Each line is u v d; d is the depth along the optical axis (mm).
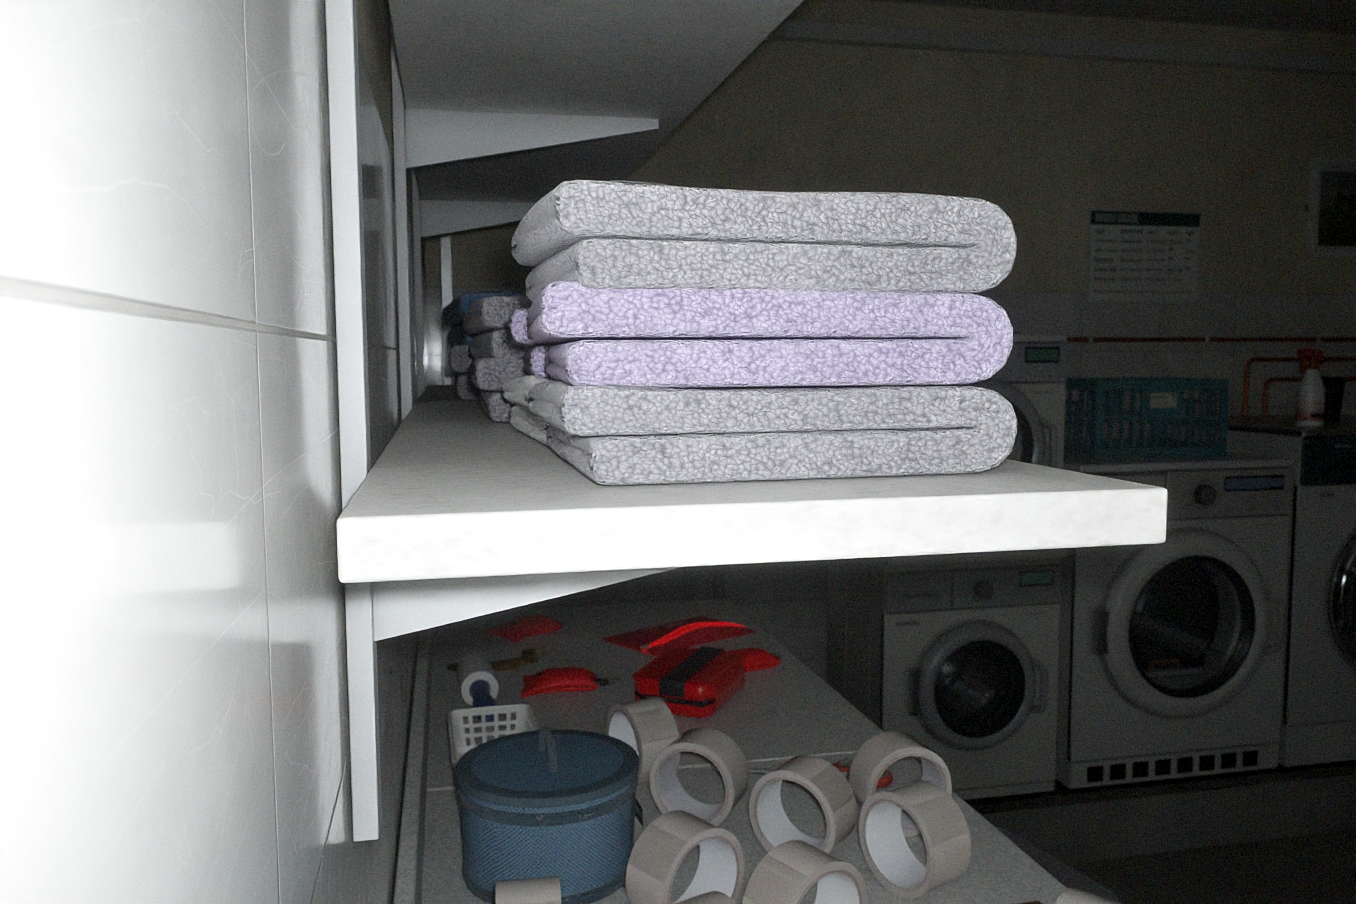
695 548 369
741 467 423
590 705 1498
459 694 1550
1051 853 2882
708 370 421
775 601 3426
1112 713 2877
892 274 431
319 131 458
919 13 3361
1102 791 2898
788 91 3291
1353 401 3841
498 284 3151
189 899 205
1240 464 2894
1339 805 3077
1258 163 3672
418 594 513
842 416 433
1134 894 2738
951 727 2740
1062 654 2891
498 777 969
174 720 197
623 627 1929
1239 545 2919
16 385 129
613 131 1186
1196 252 3642
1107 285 3580
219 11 254
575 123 1176
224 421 248
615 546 362
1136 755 2906
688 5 808
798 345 427
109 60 168
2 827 122
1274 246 3714
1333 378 3192
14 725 126
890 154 3381
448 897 968
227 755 243
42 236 138
